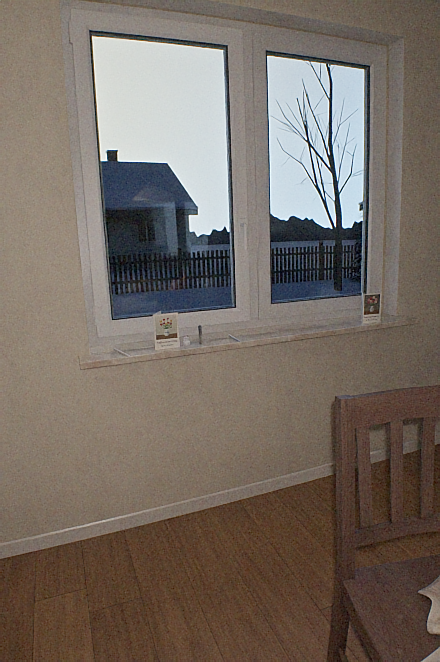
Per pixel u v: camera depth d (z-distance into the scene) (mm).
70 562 1726
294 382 2117
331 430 2260
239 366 1991
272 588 1560
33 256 1592
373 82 2081
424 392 1021
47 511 1792
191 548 1793
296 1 1762
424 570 1036
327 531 1860
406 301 2281
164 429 1915
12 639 1364
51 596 1549
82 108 1645
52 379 1701
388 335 2279
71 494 1816
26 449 1714
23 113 1489
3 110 1464
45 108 1511
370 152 2158
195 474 2015
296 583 1578
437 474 2252
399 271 2226
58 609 1490
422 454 1046
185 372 1900
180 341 1889
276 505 2066
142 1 1616
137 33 1669
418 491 2112
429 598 950
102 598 1538
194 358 1903
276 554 1736
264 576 1621
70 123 1656
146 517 1957
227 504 2092
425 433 1040
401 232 2185
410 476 2250
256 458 2122
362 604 948
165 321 1751
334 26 1876
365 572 1044
